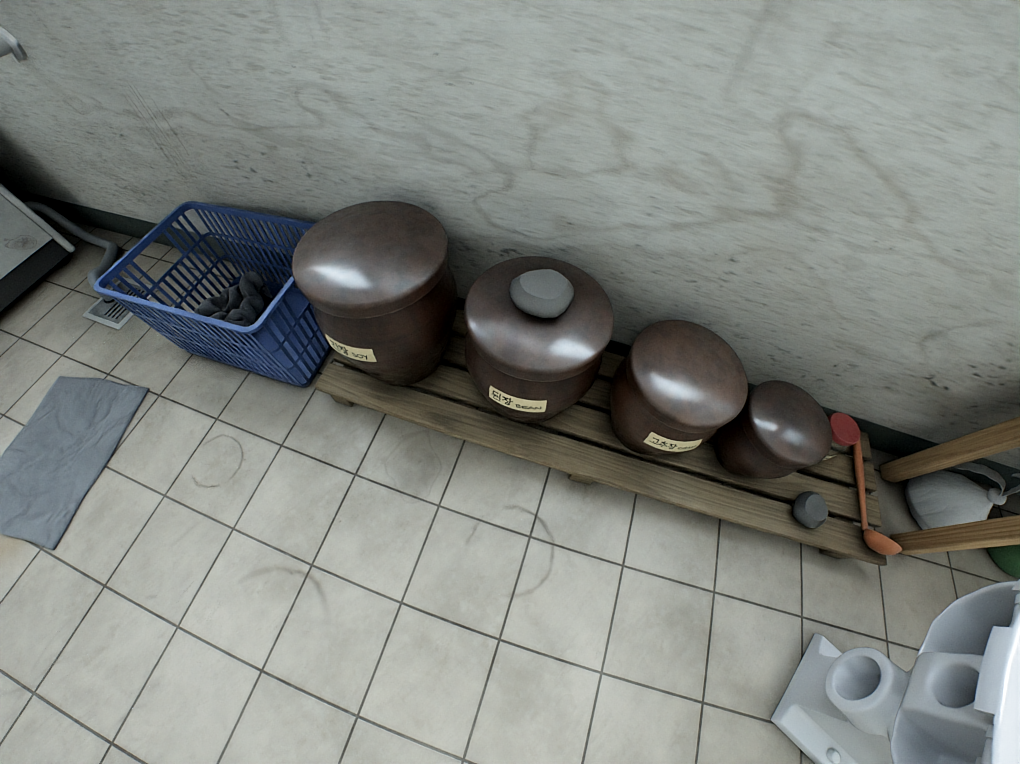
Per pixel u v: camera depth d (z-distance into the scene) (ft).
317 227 1.963
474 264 2.575
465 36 1.402
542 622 2.176
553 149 1.719
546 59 1.397
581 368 1.801
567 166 1.773
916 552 2.313
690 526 2.487
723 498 2.364
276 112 1.941
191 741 1.766
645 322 2.532
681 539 2.443
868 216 1.475
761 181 1.525
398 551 2.334
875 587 2.308
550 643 2.121
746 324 2.239
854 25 1.020
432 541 2.377
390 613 2.157
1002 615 1.260
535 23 1.300
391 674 2.000
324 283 1.755
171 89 1.972
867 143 1.264
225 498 2.418
